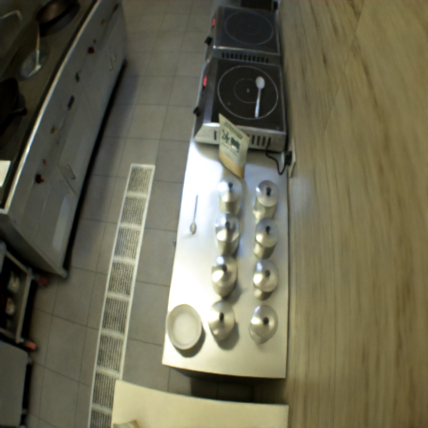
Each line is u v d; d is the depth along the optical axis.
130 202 1.989
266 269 0.863
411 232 0.280
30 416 1.383
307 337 0.676
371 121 0.402
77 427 1.398
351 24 0.464
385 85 0.348
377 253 0.368
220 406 0.747
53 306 1.693
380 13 0.341
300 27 0.921
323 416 0.483
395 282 0.308
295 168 0.978
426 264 0.243
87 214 1.959
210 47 1.307
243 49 1.258
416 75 0.263
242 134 0.949
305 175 0.834
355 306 0.425
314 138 0.749
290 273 0.946
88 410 1.448
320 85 0.694
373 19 0.368
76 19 1.669
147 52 2.641
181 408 0.744
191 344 0.827
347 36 0.490
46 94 1.416
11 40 1.650
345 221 0.505
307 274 0.740
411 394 0.229
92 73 1.832
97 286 1.758
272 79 1.173
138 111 2.325
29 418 1.377
